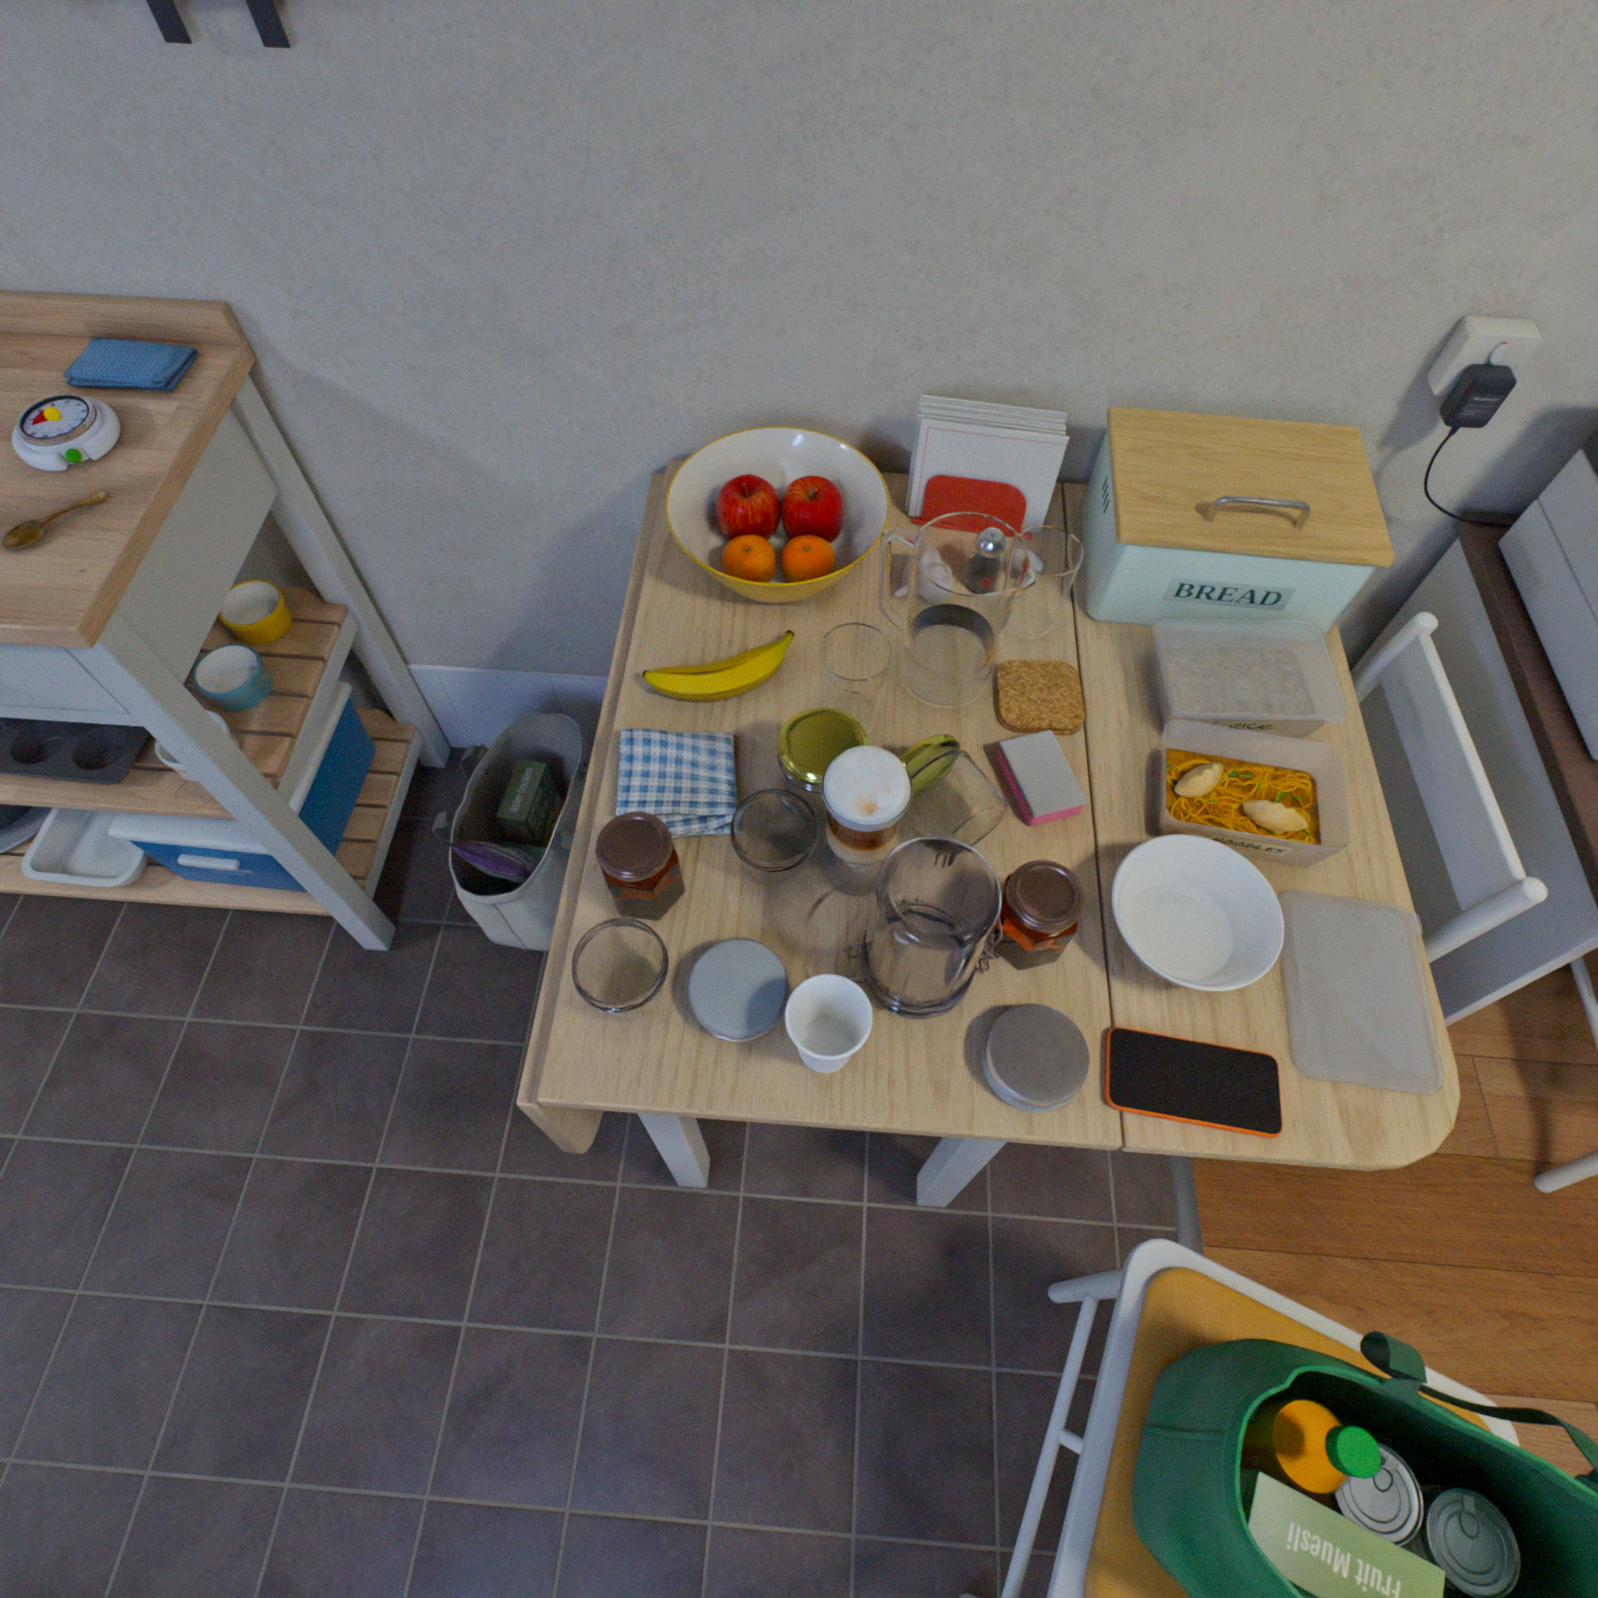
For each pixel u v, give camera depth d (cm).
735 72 88.7
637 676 107.1
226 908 173.6
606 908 93.0
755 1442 134.0
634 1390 137.0
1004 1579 126.7
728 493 111.0
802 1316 141.8
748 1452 133.4
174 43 90.0
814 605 112.5
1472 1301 143.6
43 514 100.9
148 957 168.8
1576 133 87.9
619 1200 149.6
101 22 89.0
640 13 85.4
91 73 92.7
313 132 95.9
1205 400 114.1
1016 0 82.6
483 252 105.1
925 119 90.9
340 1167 151.6
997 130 91.2
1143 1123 83.3
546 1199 149.5
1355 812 99.3
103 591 96.4
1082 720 103.4
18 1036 161.6
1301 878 95.4
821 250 102.2
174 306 111.6
